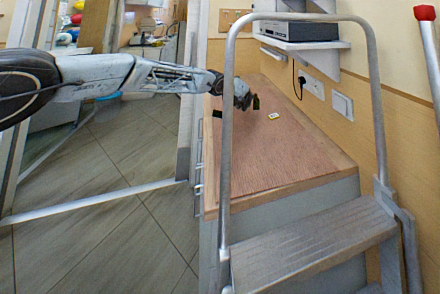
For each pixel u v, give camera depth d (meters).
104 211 0.926
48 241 0.801
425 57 0.336
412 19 0.380
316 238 0.320
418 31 0.368
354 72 0.513
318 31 0.526
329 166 0.470
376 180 0.392
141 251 0.773
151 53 2.247
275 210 0.401
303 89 0.757
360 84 0.492
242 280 0.267
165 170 1.176
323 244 0.311
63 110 1.552
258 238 0.318
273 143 0.552
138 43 2.317
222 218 0.275
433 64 0.322
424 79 0.353
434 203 0.327
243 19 0.333
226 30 1.264
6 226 0.853
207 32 1.223
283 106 0.780
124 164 1.217
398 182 0.387
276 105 0.788
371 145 0.451
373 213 0.362
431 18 0.333
